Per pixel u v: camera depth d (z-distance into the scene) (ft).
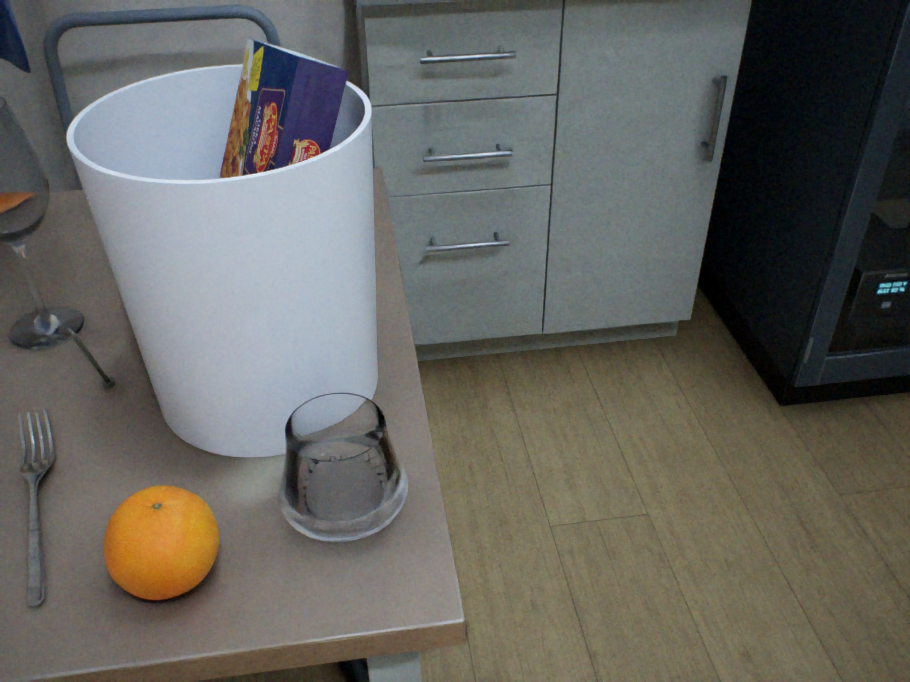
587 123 5.423
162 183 1.796
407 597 1.966
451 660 4.579
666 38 5.169
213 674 1.893
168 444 2.371
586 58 5.170
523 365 6.559
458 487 5.566
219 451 2.322
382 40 4.927
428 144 5.349
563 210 5.775
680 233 6.026
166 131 2.355
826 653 4.593
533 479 5.617
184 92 2.337
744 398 6.235
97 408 2.492
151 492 1.914
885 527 5.273
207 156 2.457
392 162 5.385
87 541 2.103
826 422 6.025
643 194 5.793
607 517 5.355
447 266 5.904
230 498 2.211
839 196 5.119
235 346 2.074
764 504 5.429
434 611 1.936
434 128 5.292
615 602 4.859
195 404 2.226
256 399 2.189
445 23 4.923
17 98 4.966
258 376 2.143
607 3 4.991
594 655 4.595
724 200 6.665
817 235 5.399
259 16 5.316
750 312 6.411
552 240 5.904
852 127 4.924
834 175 5.149
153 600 1.965
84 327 2.809
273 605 1.952
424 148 5.361
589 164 5.598
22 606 1.956
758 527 5.282
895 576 4.984
